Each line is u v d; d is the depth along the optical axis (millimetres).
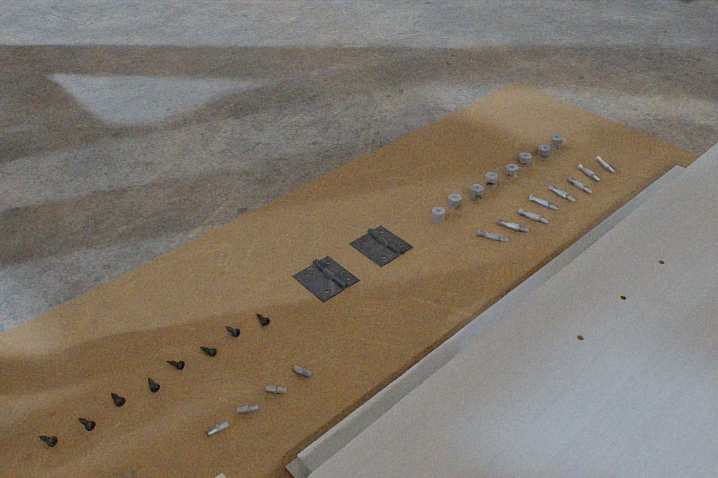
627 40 1093
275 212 725
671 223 604
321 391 532
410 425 439
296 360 558
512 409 447
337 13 1220
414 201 736
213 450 491
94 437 503
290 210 728
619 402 450
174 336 583
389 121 893
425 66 1030
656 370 471
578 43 1087
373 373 545
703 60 1025
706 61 1022
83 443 499
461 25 1161
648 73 993
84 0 1308
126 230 715
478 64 1031
